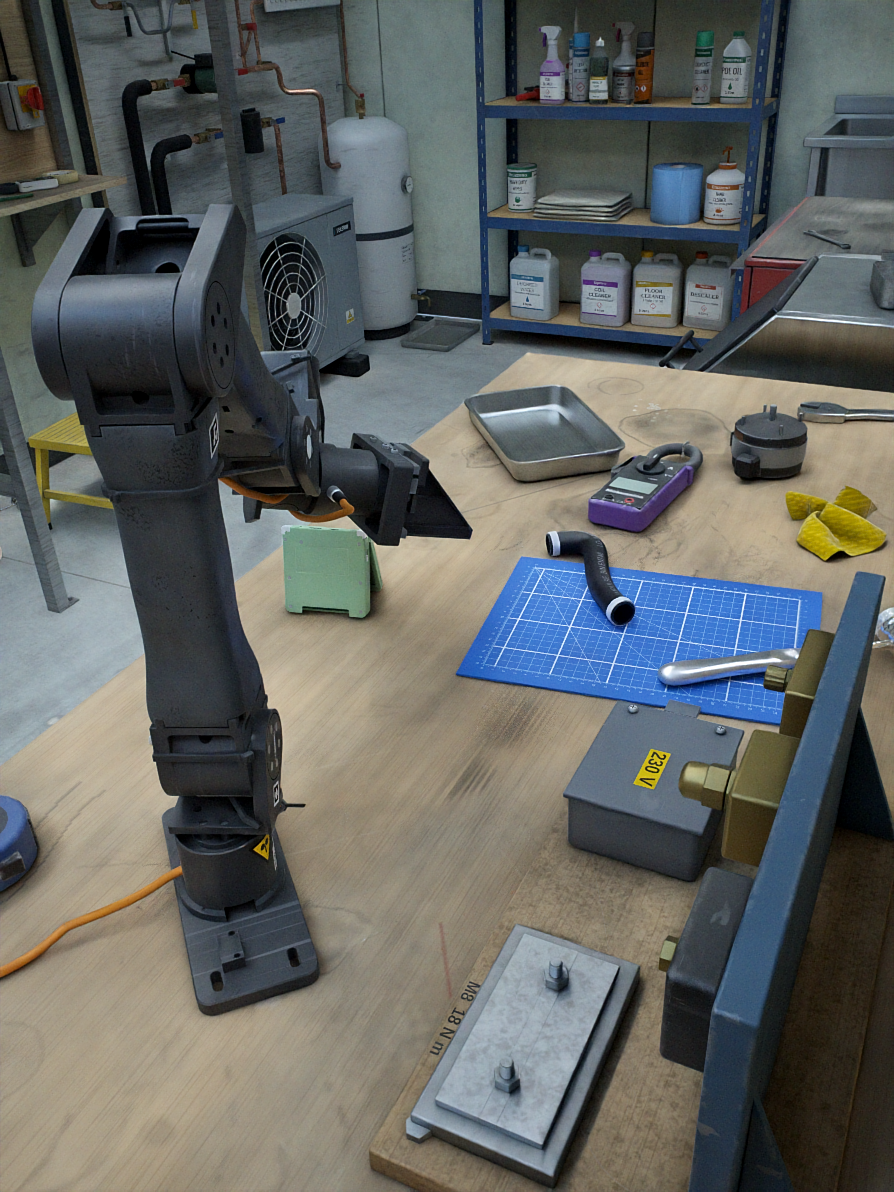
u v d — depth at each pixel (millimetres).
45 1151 571
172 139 3671
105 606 2843
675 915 669
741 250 3968
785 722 622
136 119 3495
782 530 1140
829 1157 532
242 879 681
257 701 675
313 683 934
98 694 933
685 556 1101
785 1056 581
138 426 542
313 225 3933
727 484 1244
